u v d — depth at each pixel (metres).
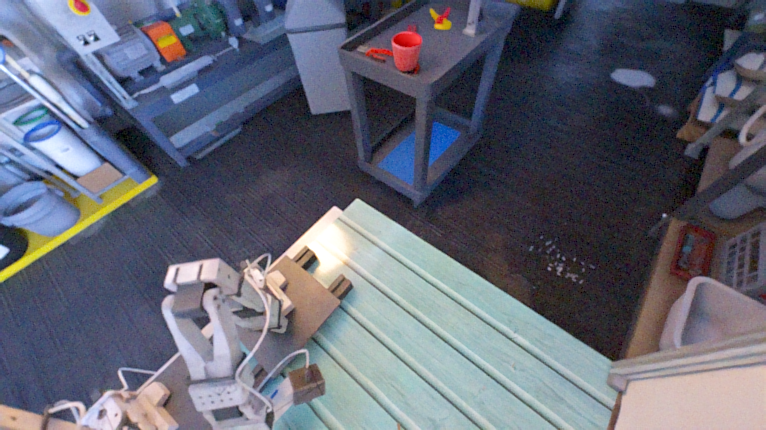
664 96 2.174
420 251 0.620
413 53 1.020
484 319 0.535
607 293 1.374
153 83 1.782
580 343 0.504
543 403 0.458
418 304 0.556
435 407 0.462
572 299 1.366
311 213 1.728
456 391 0.473
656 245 1.499
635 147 1.896
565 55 2.564
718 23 2.742
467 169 1.863
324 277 0.598
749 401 0.284
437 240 1.582
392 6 3.272
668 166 1.791
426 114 1.094
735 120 1.712
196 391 0.305
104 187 1.827
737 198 1.331
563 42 2.691
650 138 1.935
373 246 0.633
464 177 1.826
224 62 1.907
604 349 1.241
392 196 1.770
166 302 0.288
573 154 1.889
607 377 0.473
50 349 1.360
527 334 0.516
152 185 1.926
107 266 1.595
